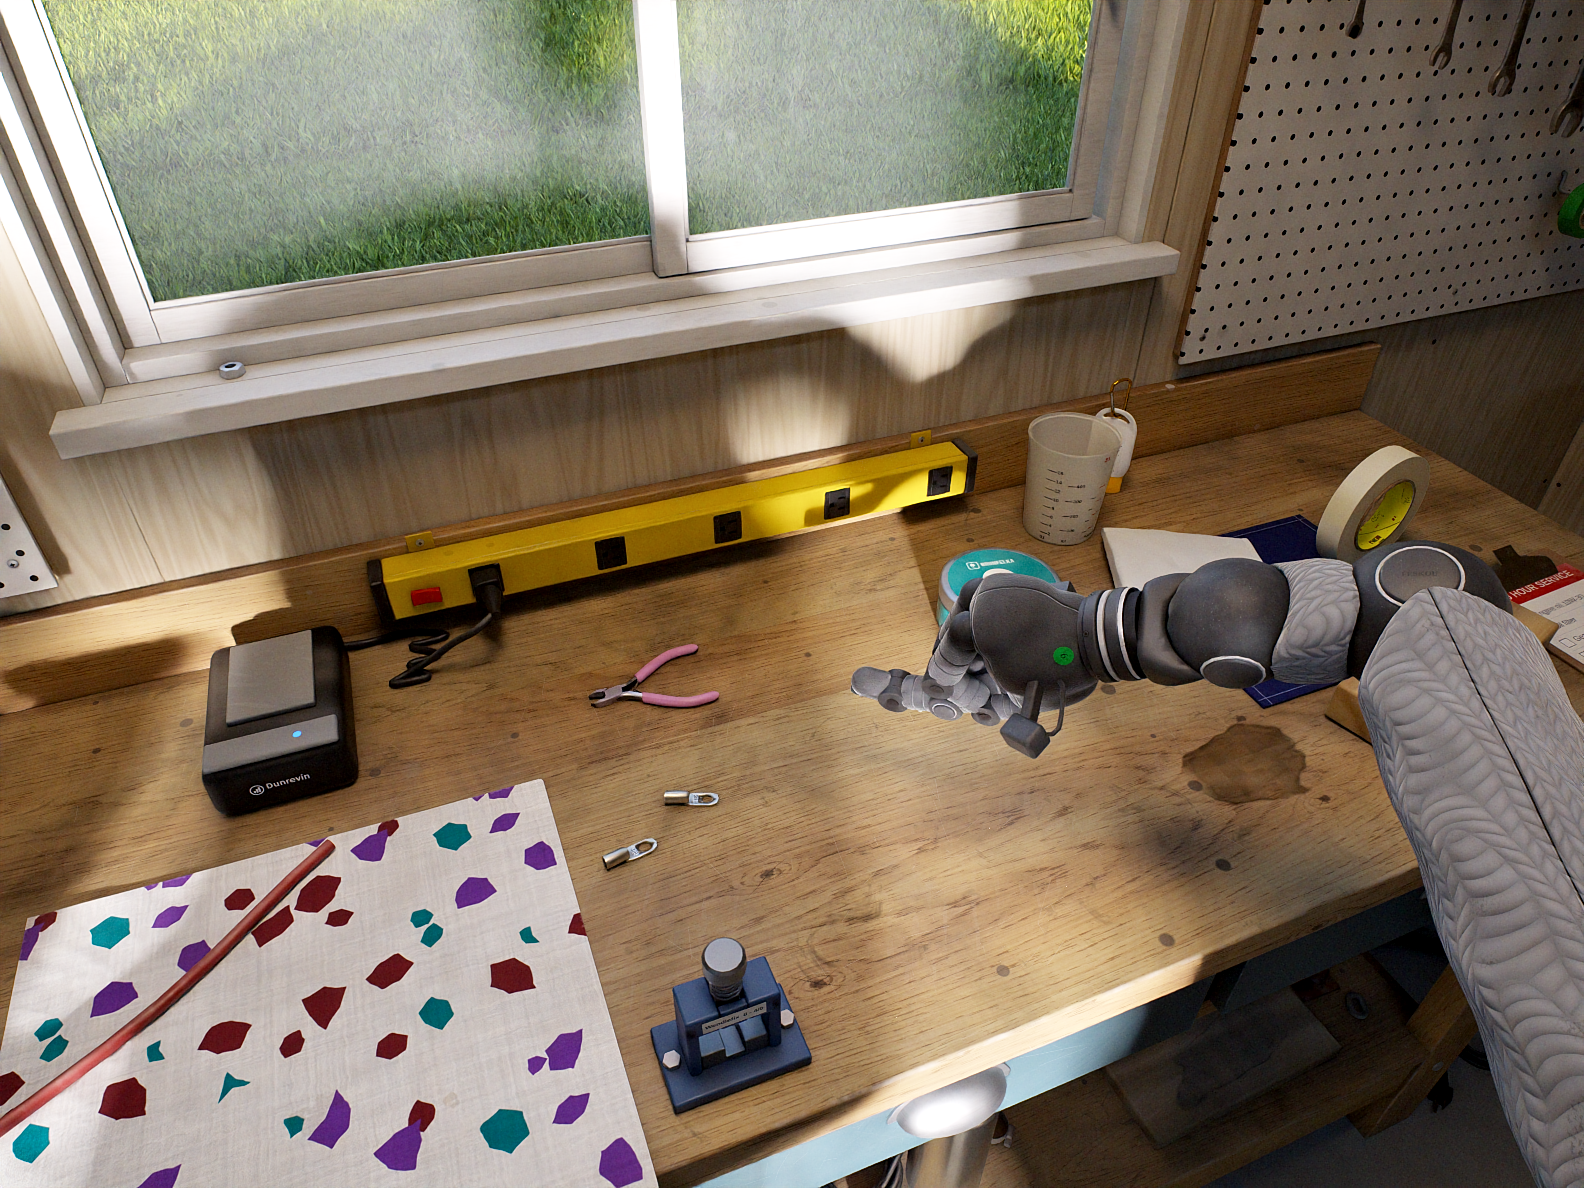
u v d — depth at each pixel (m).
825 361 1.022
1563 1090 0.380
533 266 0.920
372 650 0.963
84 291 0.773
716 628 0.986
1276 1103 1.269
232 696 0.831
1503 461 1.575
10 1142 0.601
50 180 0.737
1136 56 0.984
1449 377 1.404
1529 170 1.197
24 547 0.815
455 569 0.934
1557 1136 0.378
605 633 0.981
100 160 0.758
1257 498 1.167
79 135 0.740
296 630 0.954
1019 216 1.049
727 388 0.998
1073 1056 0.811
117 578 0.883
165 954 0.704
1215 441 1.272
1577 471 1.617
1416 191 1.150
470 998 0.678
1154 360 1.183
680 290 0.952
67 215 0.760
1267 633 0.572
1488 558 1.073
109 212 0.775
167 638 0.911
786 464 1.054
